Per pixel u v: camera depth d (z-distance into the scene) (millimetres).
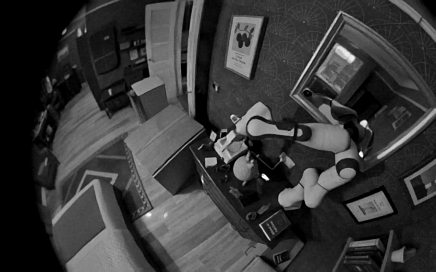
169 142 1147
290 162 994
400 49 192
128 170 1435
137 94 1195
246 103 1048
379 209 551
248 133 507
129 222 1026
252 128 487
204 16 801
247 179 865
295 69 621
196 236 1387
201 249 1314
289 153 971
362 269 416
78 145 1038
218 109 1427
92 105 1525
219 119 1519
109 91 1302
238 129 618
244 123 600
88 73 794
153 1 800
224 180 941
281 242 1226
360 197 632
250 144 1105
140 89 1251
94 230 473
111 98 1477
